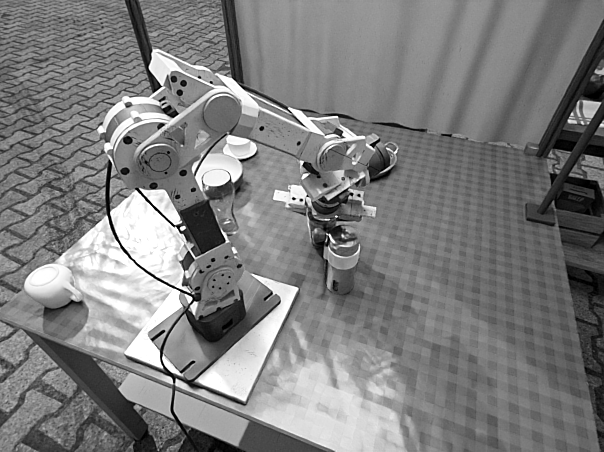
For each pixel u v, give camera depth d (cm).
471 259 80.6
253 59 126.0
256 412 57.7
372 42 107.9
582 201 146.7
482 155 110.0
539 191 97.8
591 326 151.9
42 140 250.5
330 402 58.9
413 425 56.6
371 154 57.1
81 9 471.5
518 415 57.8
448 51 104.2
